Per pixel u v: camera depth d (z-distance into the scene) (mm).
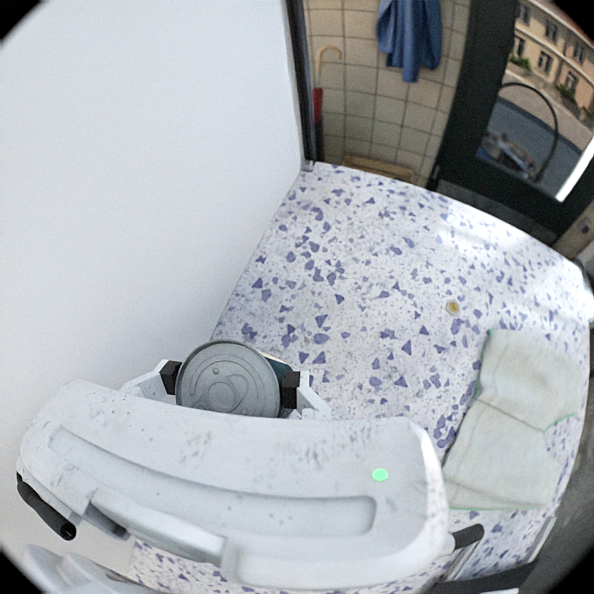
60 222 107
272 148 345
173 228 223
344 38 655
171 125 164
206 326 341
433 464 66
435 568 164
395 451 78
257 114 271
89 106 86
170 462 71
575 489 410
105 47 64
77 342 143
